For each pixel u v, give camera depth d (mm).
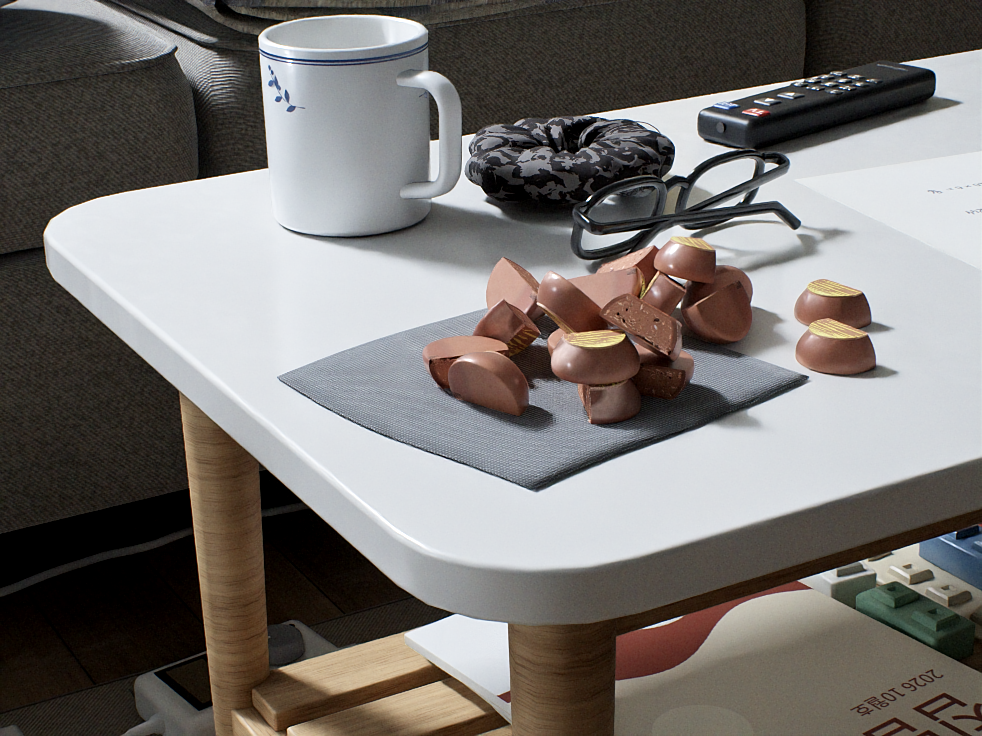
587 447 716
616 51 1468
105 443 1357
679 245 822
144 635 1422
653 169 980
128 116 1292
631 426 733
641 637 1076
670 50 1491
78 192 1291
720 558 657
